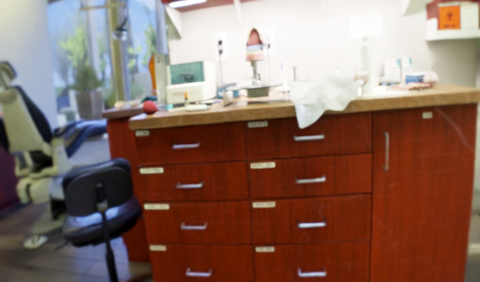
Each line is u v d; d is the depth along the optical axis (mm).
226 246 1018
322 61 1415
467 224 889
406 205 910
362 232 943
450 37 1201
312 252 977
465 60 1311
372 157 909
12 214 2660
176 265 1059
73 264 1833
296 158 940
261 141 948
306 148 931
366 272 961
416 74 1133
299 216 965
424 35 1327
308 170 940
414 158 887
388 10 1337
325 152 924
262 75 1465
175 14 1387
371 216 937
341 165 923
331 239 961
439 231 906
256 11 1426
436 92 849
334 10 1374
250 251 1008
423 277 935
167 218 1036
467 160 862
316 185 943
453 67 1325
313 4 1384
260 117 912
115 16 3717
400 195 909
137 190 1771
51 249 2017
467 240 896
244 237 1003
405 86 1004
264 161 956
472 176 866
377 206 925
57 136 2255
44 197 2242
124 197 1108
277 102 989
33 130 2129
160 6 6225
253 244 1008
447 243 907
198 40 1485
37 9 3699
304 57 1425
